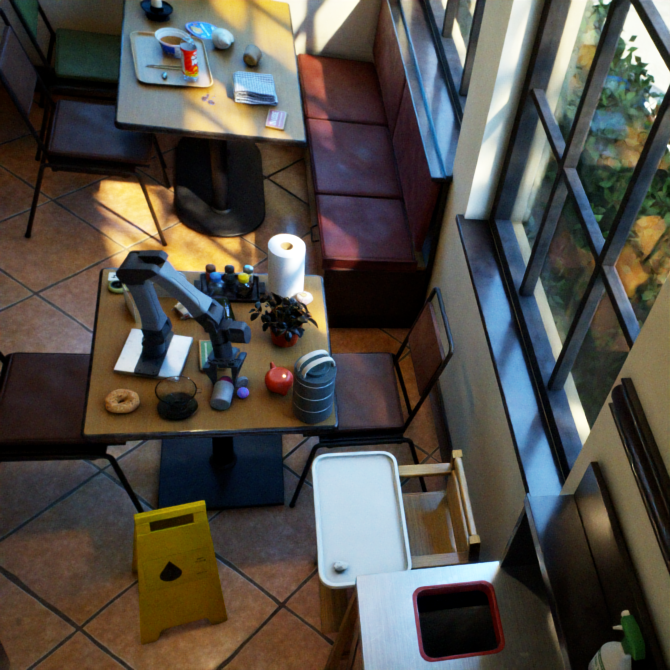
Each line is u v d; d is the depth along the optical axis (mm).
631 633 1708
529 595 2355
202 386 2788
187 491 3297
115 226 4144
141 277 2498
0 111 4465
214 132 3653
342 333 4050
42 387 2940
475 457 3234
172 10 4088
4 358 2984
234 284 3108
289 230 4427
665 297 1761
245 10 4328
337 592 2862
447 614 2494
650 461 1805
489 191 3250
